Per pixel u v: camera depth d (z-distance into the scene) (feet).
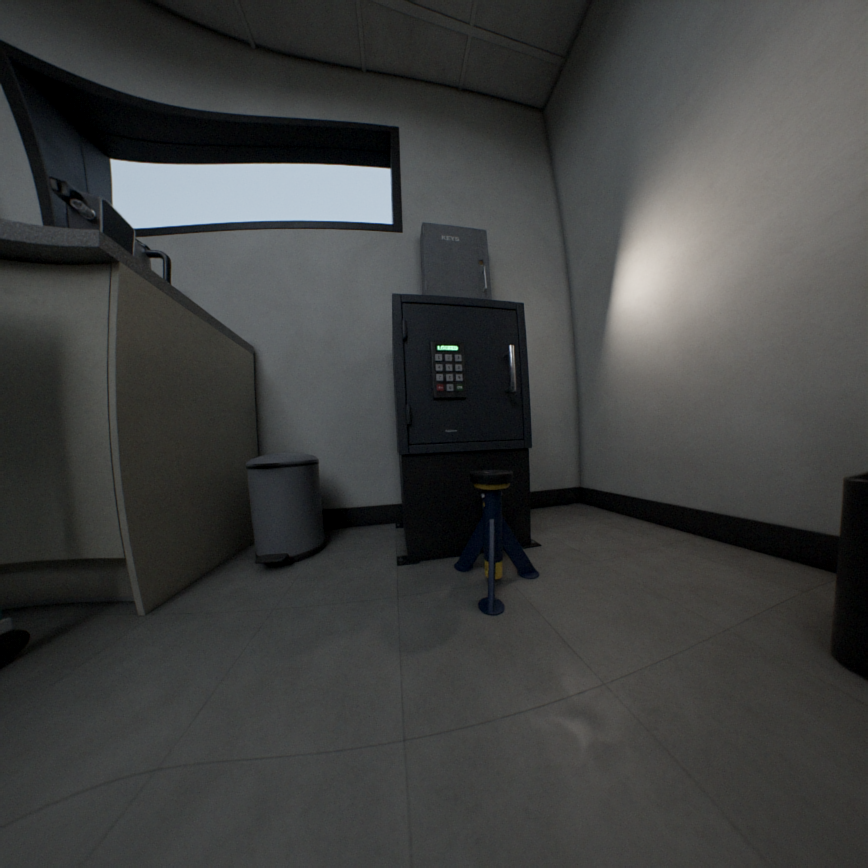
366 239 3.463
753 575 1.524
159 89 2.809
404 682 1.065
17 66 2.609
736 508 2.021
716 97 1.787
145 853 0.513
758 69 1.609
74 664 1.014
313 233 3.324
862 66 1.323
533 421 4.038
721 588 1.458
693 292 2.226
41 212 2.622
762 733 0.663
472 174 3.707
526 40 3.051
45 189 2.622
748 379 1.871
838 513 1.388
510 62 3.254
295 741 0.783
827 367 1.401
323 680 1.073
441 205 3.638
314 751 0.752
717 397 2.144
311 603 1.715
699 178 1.954
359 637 1.372
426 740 0.800
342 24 2.863
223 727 0.805
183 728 0.780
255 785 0.631
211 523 2.280
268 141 3.332
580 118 3.147
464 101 3.626
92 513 1.373
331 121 3.248
